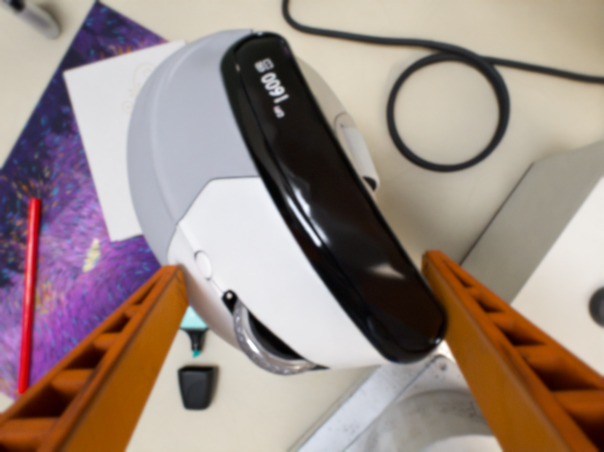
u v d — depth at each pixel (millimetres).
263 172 76
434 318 82
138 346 76
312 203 74
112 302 341
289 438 333
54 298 345
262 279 88
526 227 252
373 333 80
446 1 323
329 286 76
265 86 81
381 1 327
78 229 343
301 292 83
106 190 329
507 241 265
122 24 339
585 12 316
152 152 108
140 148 115
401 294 78
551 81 318
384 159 327
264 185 77
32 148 345
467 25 322
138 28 339
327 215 74
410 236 326
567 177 244
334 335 86
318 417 332
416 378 307
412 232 326
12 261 347
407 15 325
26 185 346
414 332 82
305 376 332
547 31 318
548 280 209
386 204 327
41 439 55
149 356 81
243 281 92
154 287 93
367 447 301
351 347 87
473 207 323
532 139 319
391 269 76
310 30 325
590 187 212
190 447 339
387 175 327
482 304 83
